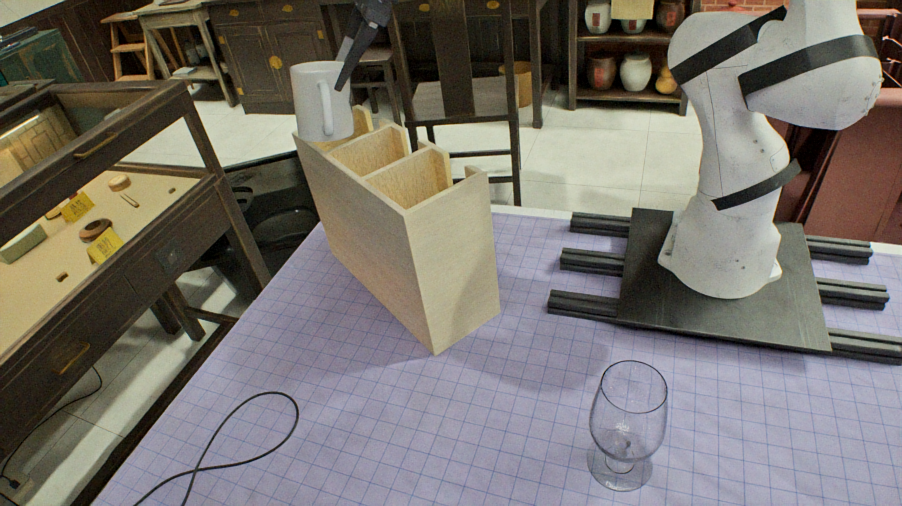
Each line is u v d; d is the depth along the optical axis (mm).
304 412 768
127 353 2079
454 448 691
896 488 553
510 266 952
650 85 3081
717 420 663
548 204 2462
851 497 557
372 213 738
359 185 727
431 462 679
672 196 2378
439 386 772
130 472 722
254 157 3290
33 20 3698
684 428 662
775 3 2724
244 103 3802
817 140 1863
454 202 688
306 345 872
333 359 840
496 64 3471
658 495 602
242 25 3365
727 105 636
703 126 676
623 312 783
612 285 879
